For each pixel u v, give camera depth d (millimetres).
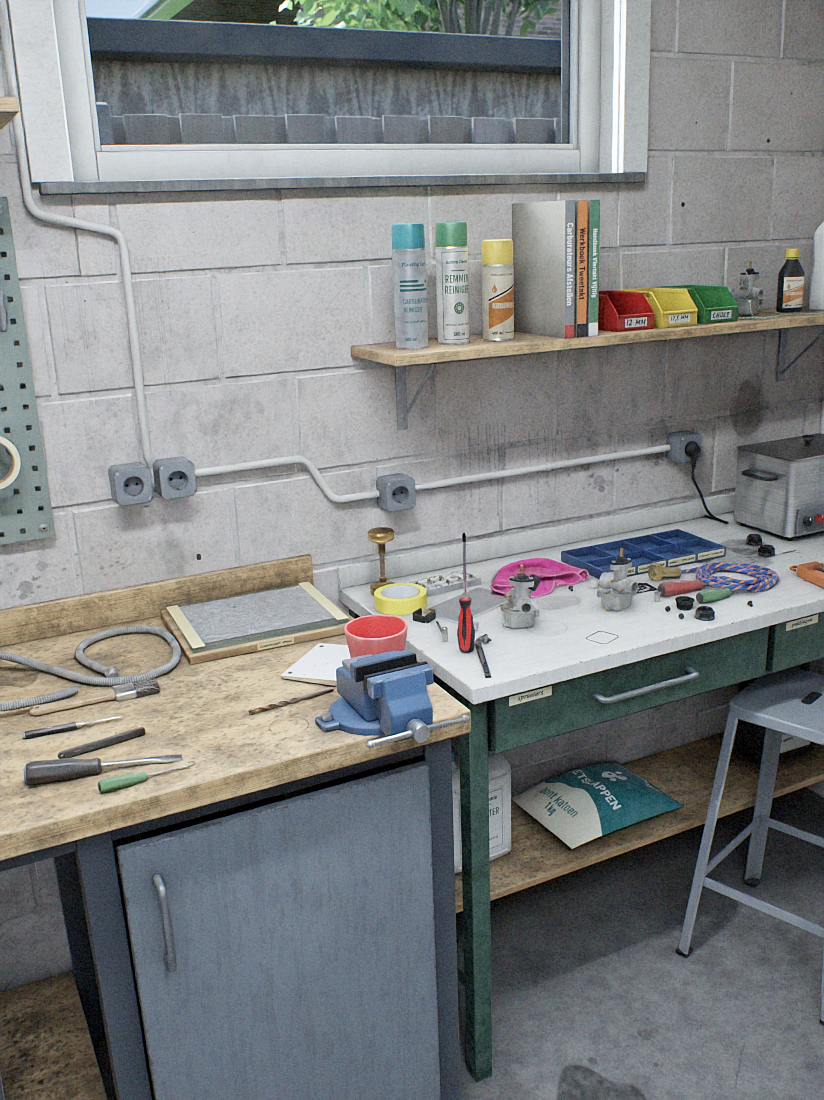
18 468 1810
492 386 2292
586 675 1873
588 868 2724
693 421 2584
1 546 1905
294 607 2005
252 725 1592
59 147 1757
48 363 1864
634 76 2228
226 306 1979
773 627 2076
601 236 2320
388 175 2028
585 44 2242
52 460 1907
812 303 2510
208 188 1876
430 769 1673
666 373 2507
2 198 1735
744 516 2538
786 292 2461
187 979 1544
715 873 2681
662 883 2650
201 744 1538
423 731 1451
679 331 2211
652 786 2542
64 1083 1875
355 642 1675
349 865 1625
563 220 2027
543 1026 2191
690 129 2353
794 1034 2139
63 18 1777
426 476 2276
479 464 2329
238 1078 1636
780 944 2408
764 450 2472
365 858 1635
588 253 2071
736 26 2336
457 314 2037
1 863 1390
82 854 1435
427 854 1691
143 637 1954
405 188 2080
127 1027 1541
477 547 2366
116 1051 1543
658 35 2251
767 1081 2025
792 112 2472
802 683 2272
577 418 2419
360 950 1680
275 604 2024
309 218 2007
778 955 2372
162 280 1912
